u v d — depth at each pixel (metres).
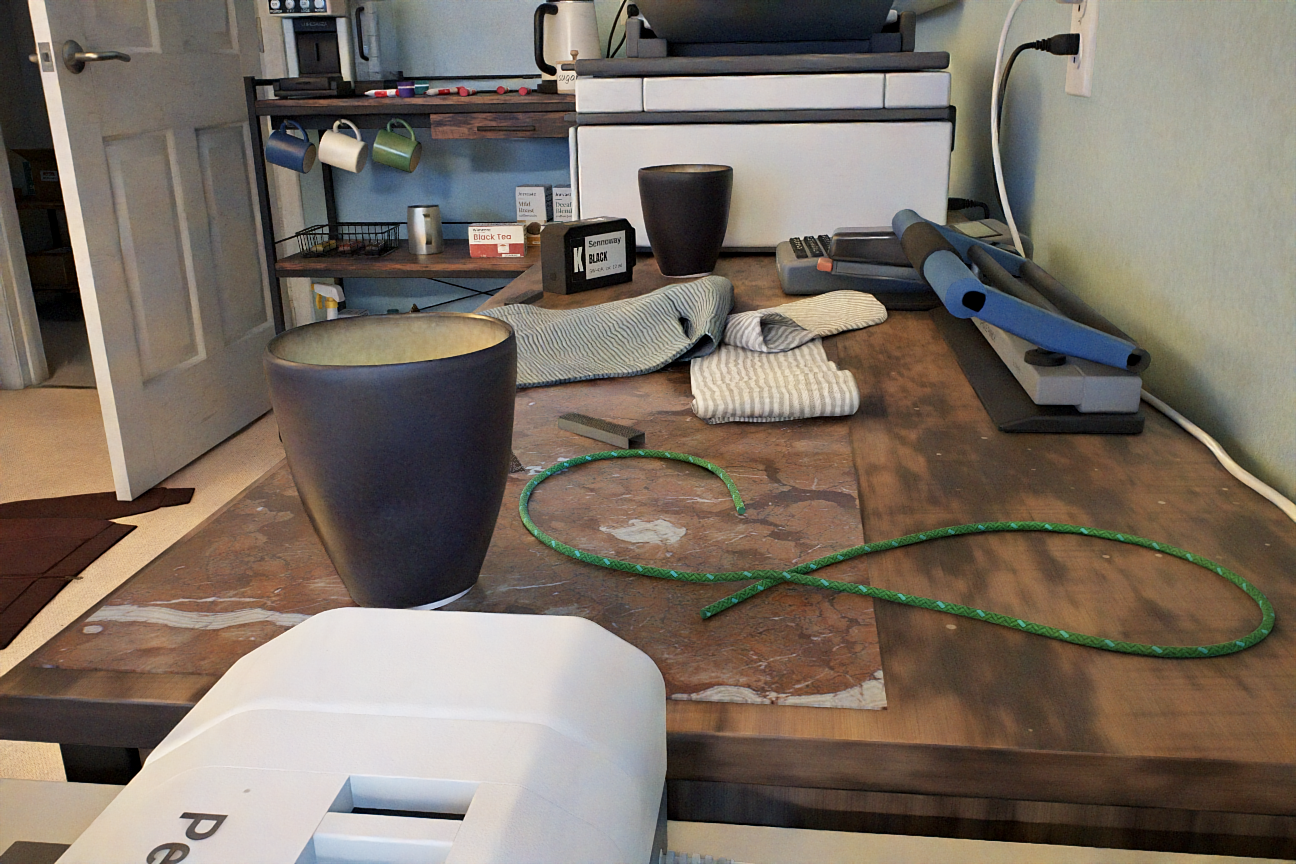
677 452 0.556
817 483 0.512
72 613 2.033
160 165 2.617
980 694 0.342
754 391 0.596
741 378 0.664
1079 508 0.481
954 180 1.616
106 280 2.415
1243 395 0.569
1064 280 0.949
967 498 0.494
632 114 1.083
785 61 1.050
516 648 0.263
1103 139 0.838
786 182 1.084
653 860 0.262
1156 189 0.712
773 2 1.114
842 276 0.910
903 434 0.580
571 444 0.571
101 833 0.219
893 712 0.333
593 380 0.686
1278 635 0.373
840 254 0.859
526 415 0.620
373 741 0.229
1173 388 0.673
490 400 0.375
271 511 0.492
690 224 0.984
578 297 0.939
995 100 0.885
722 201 0.989
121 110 2.456
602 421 0.586
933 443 0.565
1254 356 0.556
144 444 2.570
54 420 3.174
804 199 1.087
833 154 1.071
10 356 3.468
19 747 1.630
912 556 0.437
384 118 2.726
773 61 1.051
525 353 0.726
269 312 3.184
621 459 0.548
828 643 0.371
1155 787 0.313
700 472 0.529
